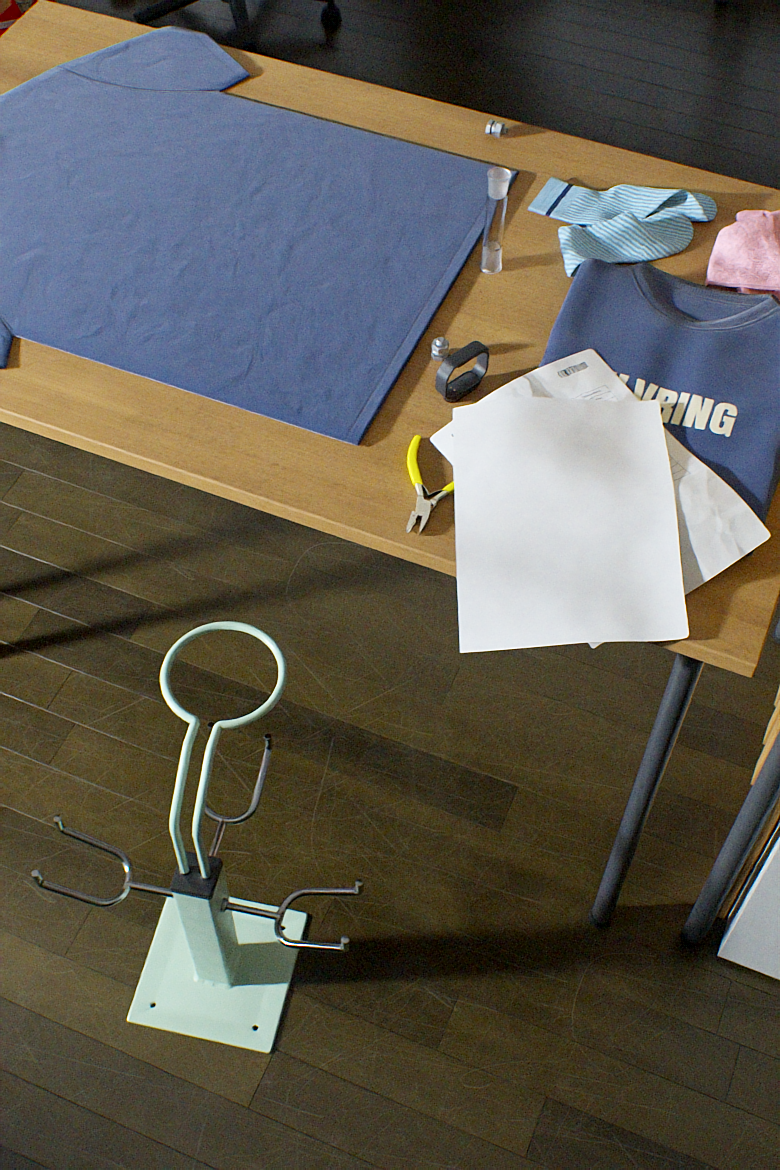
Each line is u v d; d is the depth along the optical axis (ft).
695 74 10.230
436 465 4.569
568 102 9.992
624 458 4.451
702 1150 5.656
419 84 10.098
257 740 6.784
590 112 9.923
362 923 6.225
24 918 6.214
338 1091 5.779
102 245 5.184
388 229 5.262
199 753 6.735
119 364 4.812
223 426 4.660
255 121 5.660
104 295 5.019
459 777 6.677
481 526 4.393
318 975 6.078
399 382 4.796
